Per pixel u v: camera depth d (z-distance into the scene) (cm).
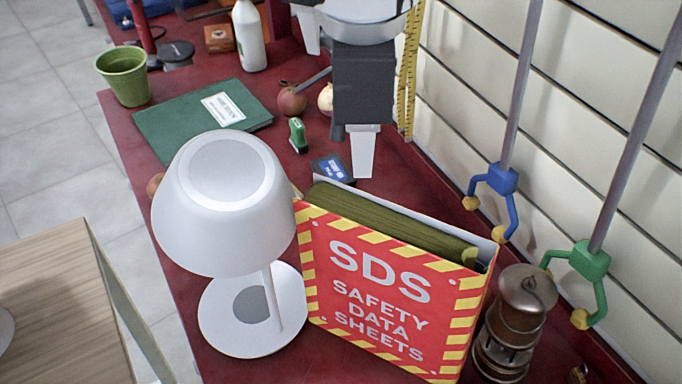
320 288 80.8
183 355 179.7
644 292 68.3
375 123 42.7
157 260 206.2
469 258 65.0
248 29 132.2
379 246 65.7
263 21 171.4
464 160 94.0
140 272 202.6
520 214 85.2
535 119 74.2
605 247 71.3
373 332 81.8
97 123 262.4
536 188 79.4
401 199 109.6
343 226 66.7
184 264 68.7
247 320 89.4
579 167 70.1
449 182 104.4
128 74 123.1
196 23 204.9
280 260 99.6
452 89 89.5
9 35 316.5
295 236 103.4
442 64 90.5
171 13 210.1
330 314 85.0
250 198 63.9
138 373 175.9
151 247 210.5
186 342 182.8
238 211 62.9
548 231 80.6
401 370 84.9
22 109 270.2
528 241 86.0
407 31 88.7
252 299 92.0
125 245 211.4
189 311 92.7
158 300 194.2
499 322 74.0
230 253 66.6
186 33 200.1
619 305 73.1
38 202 227.6
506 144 75.1
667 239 62.2
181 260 68.5
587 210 71.7
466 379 83.9
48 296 96.8
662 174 59.6
